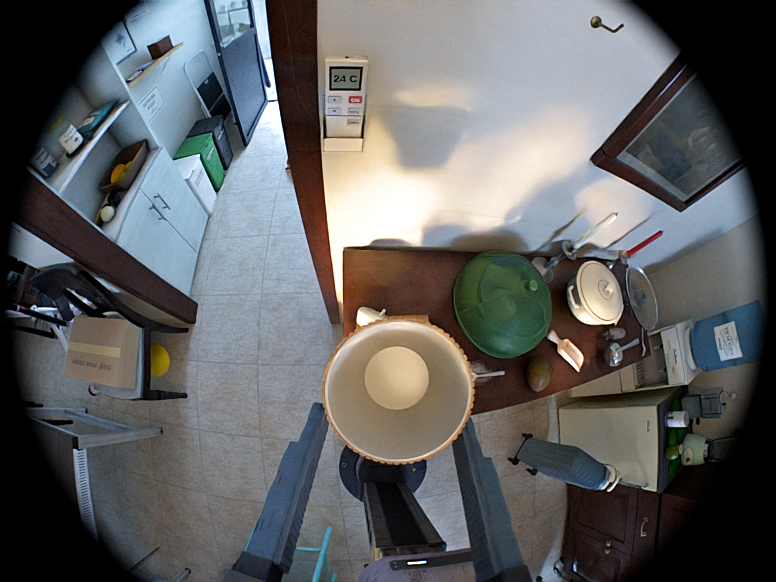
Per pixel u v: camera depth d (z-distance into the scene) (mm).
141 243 836
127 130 672
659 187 375
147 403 1087
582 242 562
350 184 467
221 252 1518
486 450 1310
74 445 412
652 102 193
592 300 598
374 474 1071
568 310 717
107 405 989
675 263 888
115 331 691
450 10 167
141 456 944
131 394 731
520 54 211
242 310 1414
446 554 272
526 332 561
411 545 509
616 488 799
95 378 588
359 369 242
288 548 72
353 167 425
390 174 450
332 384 173
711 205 402
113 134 647
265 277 1505
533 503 1185
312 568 901
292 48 198
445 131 356
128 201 727
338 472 1178
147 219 862
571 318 708
